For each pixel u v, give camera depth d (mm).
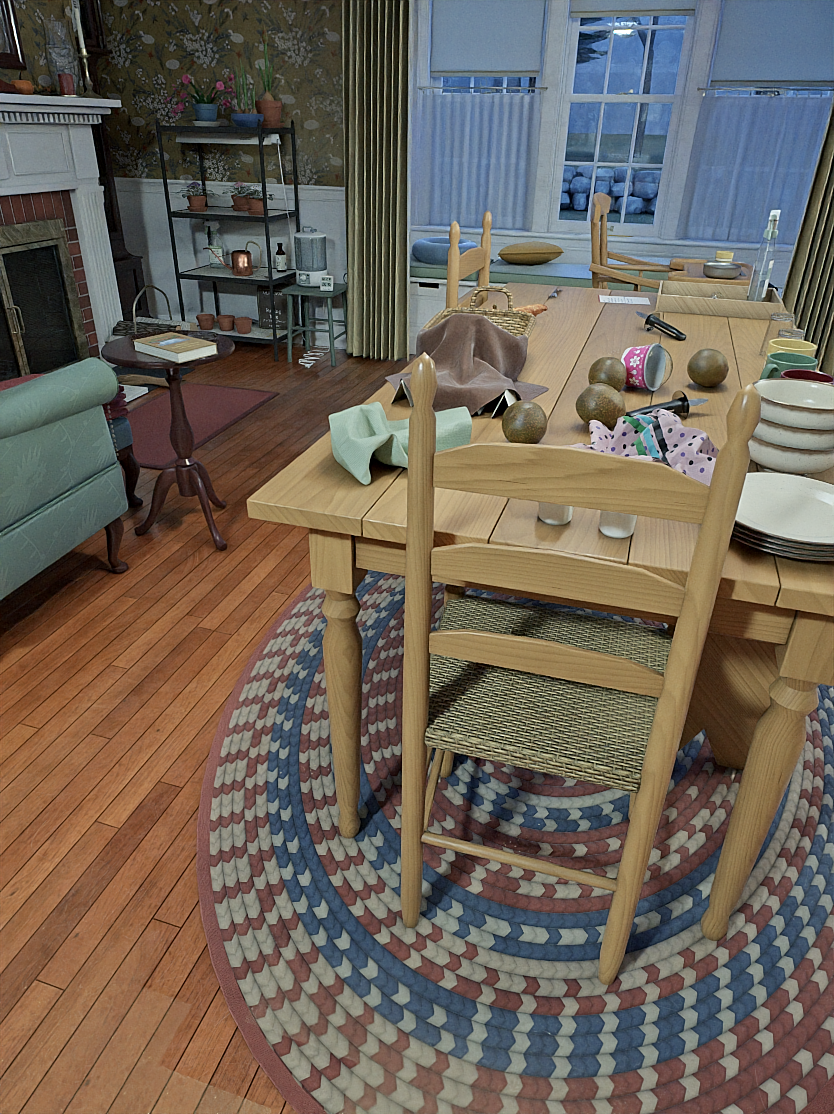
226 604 2151
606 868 1396
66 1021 1149
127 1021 1151
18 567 1824
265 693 1809
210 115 3962
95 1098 1059
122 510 2189
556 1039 1132
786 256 4217
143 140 4427
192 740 1681
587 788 1565
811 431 1055
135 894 1340
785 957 1251
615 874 1385
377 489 1067
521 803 1527
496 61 4223
